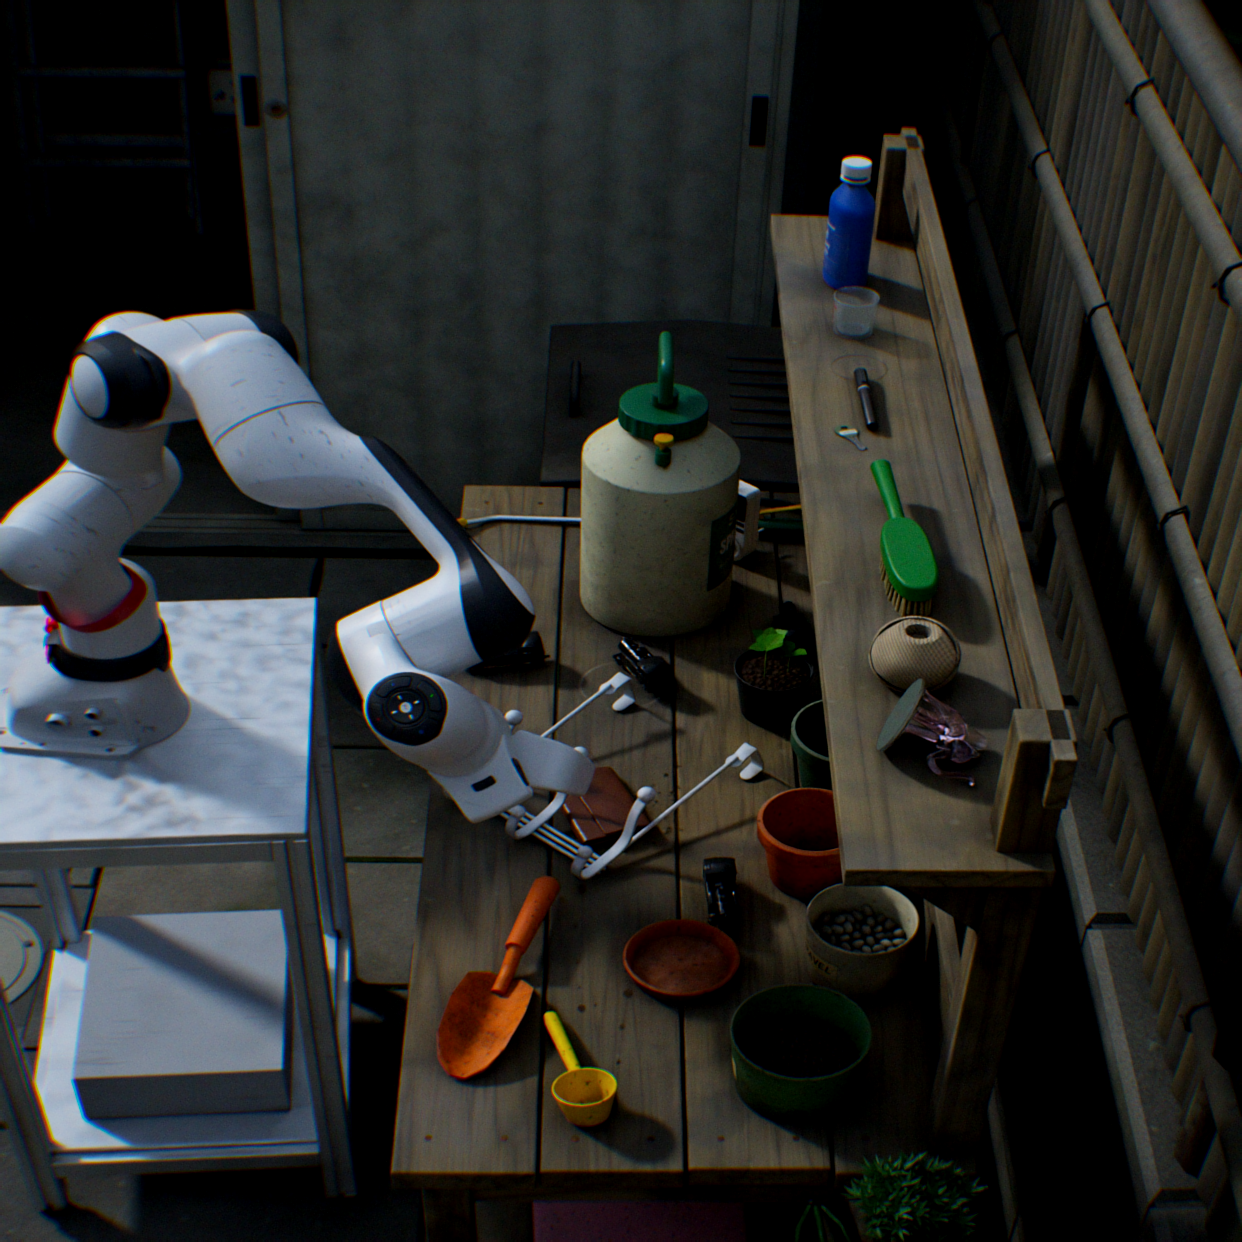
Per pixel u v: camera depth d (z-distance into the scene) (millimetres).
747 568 2808
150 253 5080
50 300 4870
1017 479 3024
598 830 2367
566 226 3741
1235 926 1933
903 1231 1745
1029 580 1827
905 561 1990
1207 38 2069
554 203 3711
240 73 3522
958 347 2141
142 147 5177
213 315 2060
